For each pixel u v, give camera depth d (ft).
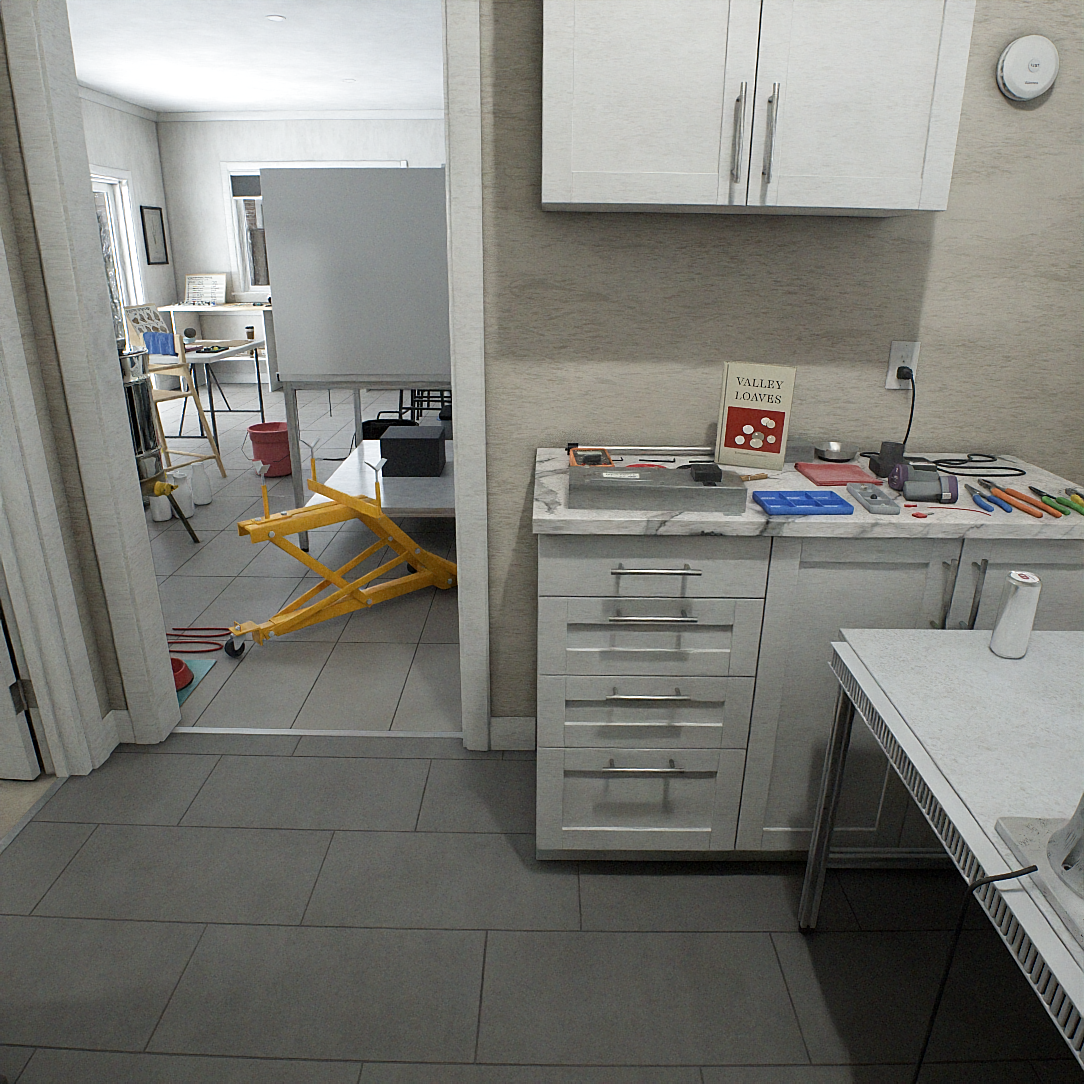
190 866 5.990
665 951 5.302
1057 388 6.299
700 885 5.875
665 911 5.636
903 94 4.740
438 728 7.822
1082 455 6.491
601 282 6.052
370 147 25.754
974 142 5.676
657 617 4.967
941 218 5.863
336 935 5.401
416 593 10.921
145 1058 4.503
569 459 5.954
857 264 5.987
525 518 6.723
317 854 6.145
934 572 4.980
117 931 5.380
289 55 18.103
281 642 9.509
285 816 6.558
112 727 7.379
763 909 5.651
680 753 5.466
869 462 5.930
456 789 6.929
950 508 5.038
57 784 6.873
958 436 6.446
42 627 6.497
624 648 5.216
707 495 4.889
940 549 4.926
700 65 4.701
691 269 6.013
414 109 25.156
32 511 6.235
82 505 6.710
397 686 8.575
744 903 5.706
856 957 5.244
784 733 5.438
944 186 4.894
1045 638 4.615
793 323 6.146
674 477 5.073
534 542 6.798
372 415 22.784
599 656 5.205
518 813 6.637
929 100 4.749
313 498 12.529
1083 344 6.174
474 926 5.496
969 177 5.760
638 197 4.939
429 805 6.721
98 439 6.469
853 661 4.368
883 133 4.819
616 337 6.196
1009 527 4.785
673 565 4.976
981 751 3.546
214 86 21.381
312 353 11.249
